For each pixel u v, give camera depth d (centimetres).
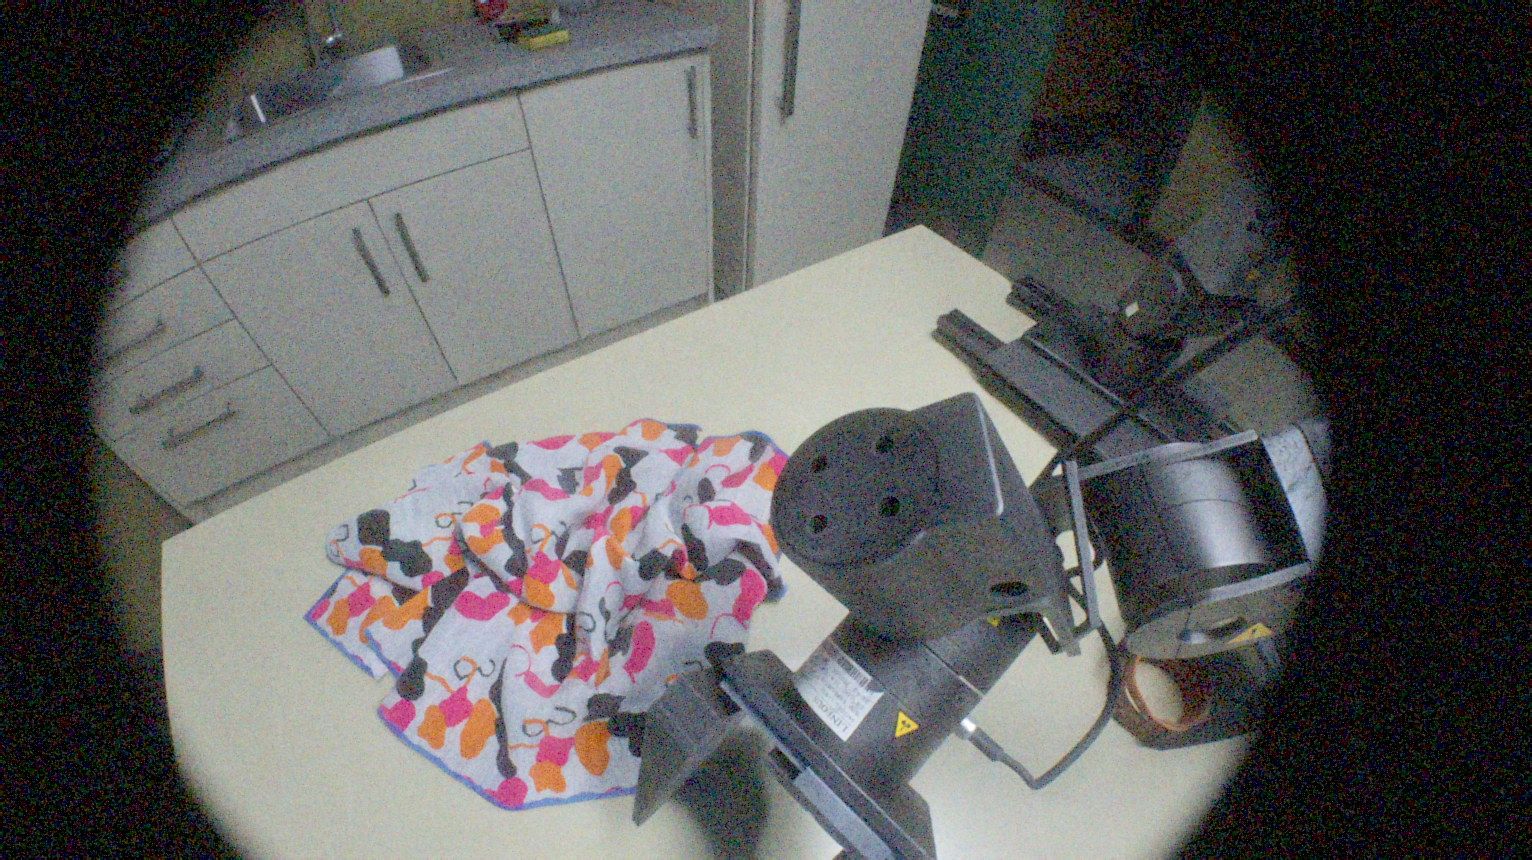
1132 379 45.6
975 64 149.1
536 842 31.4
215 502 138.8
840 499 16.4
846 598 16.4
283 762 33.7
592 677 35.6
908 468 15.5
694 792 33.2
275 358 117.5
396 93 94.6
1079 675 36.5
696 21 117.0
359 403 137.8
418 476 46.1
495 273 133.7
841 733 19.4
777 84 127.4
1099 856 29.1
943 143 172.5
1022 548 14.3
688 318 62.2
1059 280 201.7
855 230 178.8
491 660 37.8
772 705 20.0
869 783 19.1
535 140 116.3
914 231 72.9
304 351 120.4
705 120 133.5
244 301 105.5
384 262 117.2
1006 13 132.8
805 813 32.2
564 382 56.2
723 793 33.1
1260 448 16.3
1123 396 46.8
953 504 14.0
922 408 16.4
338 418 137.2
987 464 14.0
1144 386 45.8
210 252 95.2
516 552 38.6
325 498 47.8
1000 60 142.0
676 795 33.1
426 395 147.4
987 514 13.2
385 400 141.5
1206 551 15.0
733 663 21.0
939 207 186.5
